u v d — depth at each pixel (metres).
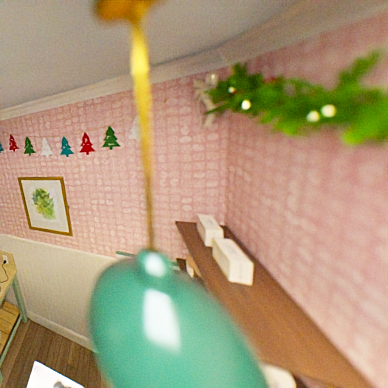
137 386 0.258
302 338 0.486
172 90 0.902
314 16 0.413
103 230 1.317
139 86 0.252
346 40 0.386
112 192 1.203
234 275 0.652
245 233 0.783
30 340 1.911
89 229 1.374
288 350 0.470
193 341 0.254
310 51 0.458
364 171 0.378
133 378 0.264
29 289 1.970
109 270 0.399
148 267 0.300
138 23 0.233
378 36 0.340
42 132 1.339
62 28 0.298
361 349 0.413
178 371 0.241
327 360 0.442
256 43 0.586
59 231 1.504
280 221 0.598
